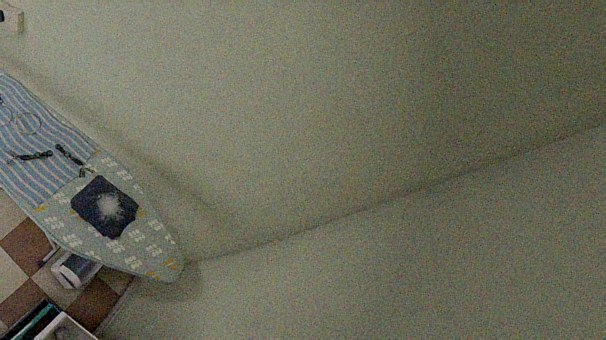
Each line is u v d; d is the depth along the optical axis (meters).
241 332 0.258
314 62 0.221
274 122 0.327
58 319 0.551
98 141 0.878
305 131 0.267
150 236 0.535
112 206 0.580
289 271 0.263
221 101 0.428
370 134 0.153
